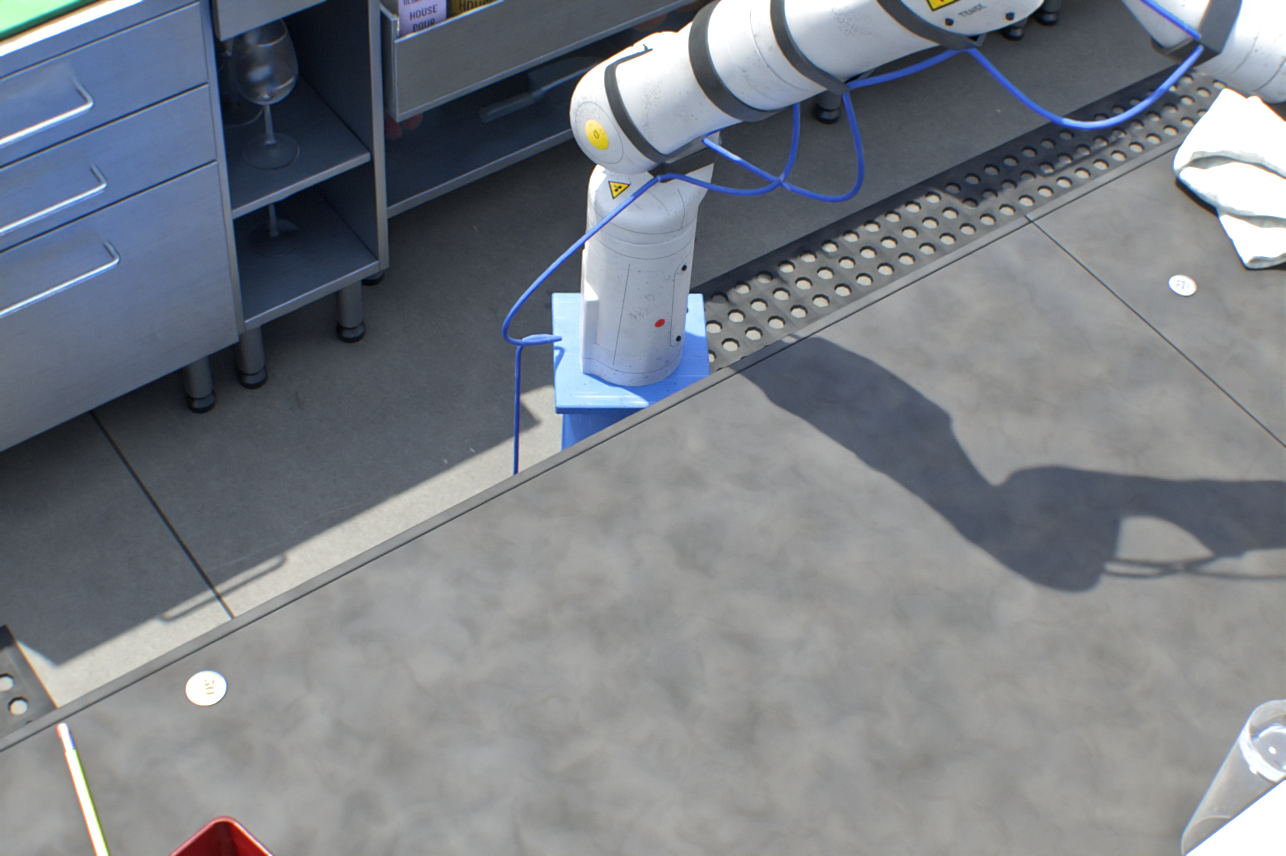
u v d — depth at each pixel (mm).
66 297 2425
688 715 1453
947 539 1572
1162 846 1402
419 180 2887
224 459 2752
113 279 2455
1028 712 1471
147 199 2404
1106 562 1566
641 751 1431
